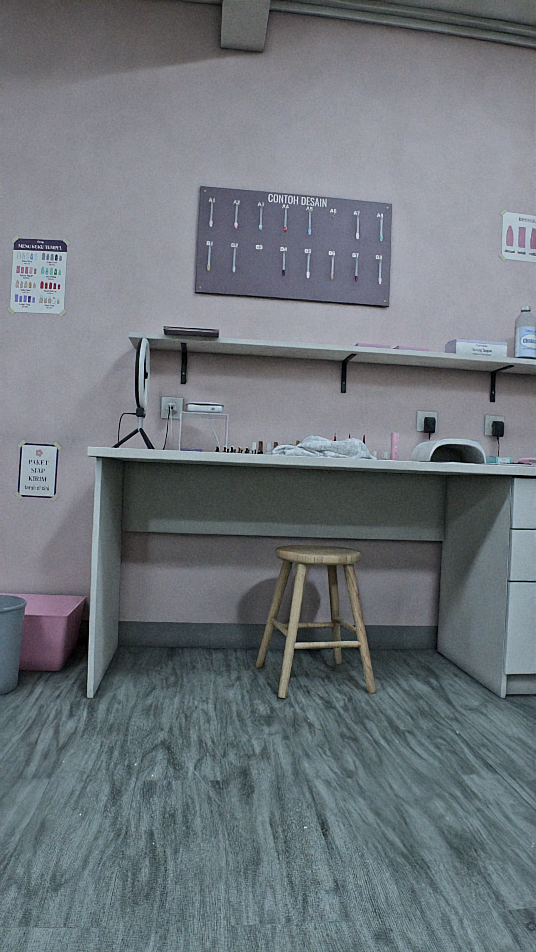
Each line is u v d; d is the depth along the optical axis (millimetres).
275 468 2356
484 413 2490
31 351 2303
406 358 2315
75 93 2329
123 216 2345
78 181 2328
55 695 1773
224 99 2392
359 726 1648
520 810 1221
